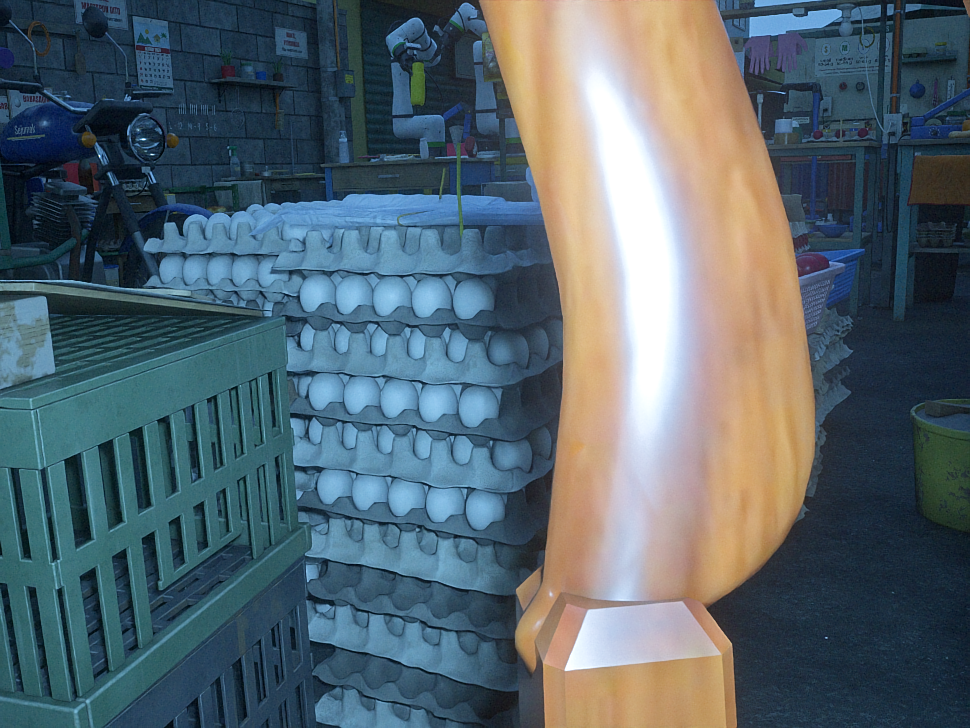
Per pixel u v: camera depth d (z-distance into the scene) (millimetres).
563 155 184
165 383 755
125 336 855
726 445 183
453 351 942
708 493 183
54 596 641
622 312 183
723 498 184
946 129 3854
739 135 186
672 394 182
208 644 822
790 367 189
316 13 7874
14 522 637
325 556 1043
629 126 180
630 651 177
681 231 181
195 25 6722
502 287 914
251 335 887
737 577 187
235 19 7057
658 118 180
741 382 184
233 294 1328
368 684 1075
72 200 3197
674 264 181
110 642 695
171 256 1329
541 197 190
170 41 6526
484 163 4979
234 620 863
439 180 4789
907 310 4128
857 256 2250
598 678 176
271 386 1308
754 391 184
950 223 3957
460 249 904
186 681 791
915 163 3649
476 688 1024
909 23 5882
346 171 5061
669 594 183
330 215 1052
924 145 3678
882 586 1434
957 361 3037
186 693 792
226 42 6995
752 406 184
